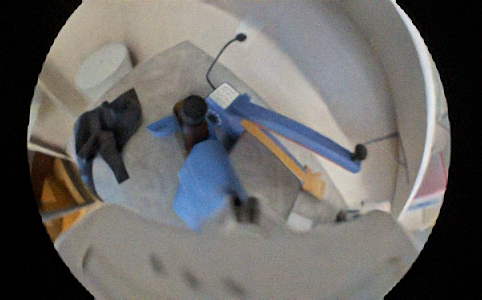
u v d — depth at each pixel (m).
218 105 0.279
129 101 0.235
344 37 0.162
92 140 0.148
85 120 0.139
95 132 0.171
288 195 0.354
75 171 0.458
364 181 0.480
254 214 0.079
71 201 0.265
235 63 0.424
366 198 0.562
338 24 0.143
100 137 0.173
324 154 0.239
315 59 0.266
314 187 0.498
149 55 0.588
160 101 0.301
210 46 0.398
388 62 0.086
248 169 0.311
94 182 0.165
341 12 0.109
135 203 0.216
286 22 0.219
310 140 0.239
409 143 0.103
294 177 0.382
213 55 0.432
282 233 0.053
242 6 0.221
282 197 0.342
